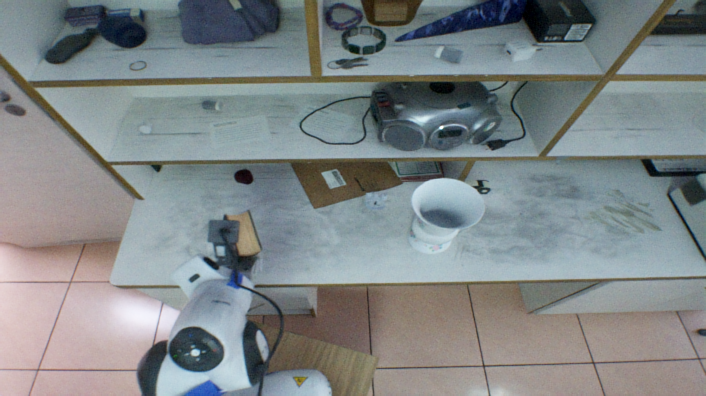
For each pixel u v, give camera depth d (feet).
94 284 5.803
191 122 3.501
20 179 4.367
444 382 5.029
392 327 5.441
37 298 5.676
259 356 1.828
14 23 2.294
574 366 5.126
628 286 3.948
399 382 5.033
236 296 1.933
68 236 5.865
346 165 4.120
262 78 2.419
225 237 1.860
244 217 2.369
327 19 2.720
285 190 3.957
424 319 5.502
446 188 3.169
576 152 3.290
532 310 5.377
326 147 3.326
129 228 3.709
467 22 2.618
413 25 2.717
